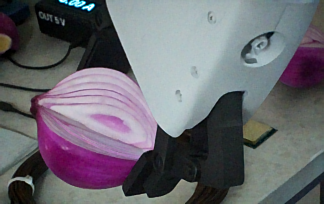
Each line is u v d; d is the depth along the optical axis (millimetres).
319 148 714
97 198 691
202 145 387
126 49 380
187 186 691
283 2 299
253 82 337
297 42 327
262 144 729
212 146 353
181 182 696
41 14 933
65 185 712
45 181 720
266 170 697
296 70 758
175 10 327
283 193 689
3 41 885
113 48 430
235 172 351
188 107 341
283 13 304
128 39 374
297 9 305
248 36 308
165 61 344
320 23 845
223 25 305
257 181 686
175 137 374
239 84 334
